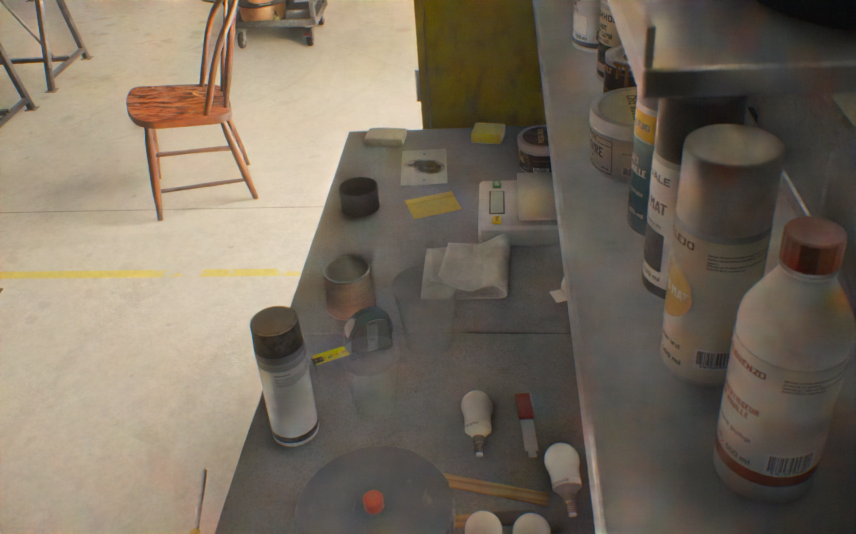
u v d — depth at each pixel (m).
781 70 0.339
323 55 4.988
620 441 0.618
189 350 2.762
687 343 0.639
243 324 2.857
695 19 0.388
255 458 1.157
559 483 1.045
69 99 4.692
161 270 3.174
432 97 1.979
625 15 0.390
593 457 0.584
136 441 2.433
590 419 0.614
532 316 1.371
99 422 2.510
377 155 1.898
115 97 4.665
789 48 0.351
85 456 2.396
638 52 0.355
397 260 1.536
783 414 0.514
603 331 0.722
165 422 2.490
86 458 2.390
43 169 3.973
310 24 5.058
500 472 1.105
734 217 0.569
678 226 0.605
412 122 4.116
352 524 0.564
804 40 0.357
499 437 1.156
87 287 3.115
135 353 2.770
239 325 2.854
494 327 1.354
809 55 0.343
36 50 5.458
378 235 1.613
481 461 1.123
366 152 1.915
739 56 0.347
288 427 1.150
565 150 1.006
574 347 0.710
